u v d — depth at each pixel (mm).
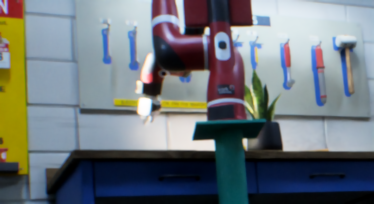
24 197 3272
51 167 3349
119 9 3635
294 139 3934
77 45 3506
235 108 2730
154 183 2859
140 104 3249
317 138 3998
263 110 3207
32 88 3382
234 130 2749
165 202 3098
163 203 3117
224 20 2836
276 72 3955
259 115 3200
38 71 3410
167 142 3618
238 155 2737
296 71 4012
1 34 3349
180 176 2871
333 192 3301
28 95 3368
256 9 3992
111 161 2803
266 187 3067
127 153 2804
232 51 2822
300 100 3986
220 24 2826
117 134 3514
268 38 3976
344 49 4180
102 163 2786
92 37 3546
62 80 3451
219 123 2667
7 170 3183
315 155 3165
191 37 2865
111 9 3617
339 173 3194
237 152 2737
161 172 2881
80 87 3471
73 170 2881
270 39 3980
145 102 3244
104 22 3585
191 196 3022
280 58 3984
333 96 4084
